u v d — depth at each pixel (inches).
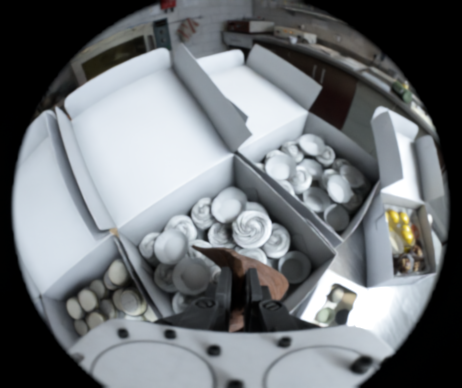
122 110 12.22
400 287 12.35
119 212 12.00
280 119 17.02
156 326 2.08
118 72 10.59
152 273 13.12
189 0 46.70
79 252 10.70
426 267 10.57
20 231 8.37
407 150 13.74
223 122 12.94
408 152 13.69
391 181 11.71
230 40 73.41
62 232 10.25
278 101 17.94
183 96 13.74
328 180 16.36
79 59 27.61
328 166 18.62
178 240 13.96
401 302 11.54
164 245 13.90
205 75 10.71
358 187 16.11
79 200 8.71
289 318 2.77
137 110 12.62
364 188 15.95
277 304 3.38
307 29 57.80
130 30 31.34
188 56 10.57
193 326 2.55
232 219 14.82
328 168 19.41
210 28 67.66
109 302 12.09
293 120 17.50
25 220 8.70
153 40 37.76
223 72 18.52
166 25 36.91
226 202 15.45
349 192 15.28
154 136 13.06
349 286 11.79
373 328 10.97
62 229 10.26
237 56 18.32
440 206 36.82
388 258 10.89
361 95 46.13
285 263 14.68
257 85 18.47
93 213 8.41
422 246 11.96
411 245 11.20
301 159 18.43
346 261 14.42
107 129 11.84
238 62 19.00
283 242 13.65
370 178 16.46
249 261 8.14
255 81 18.68
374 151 55.38
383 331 10.55
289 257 14.81
